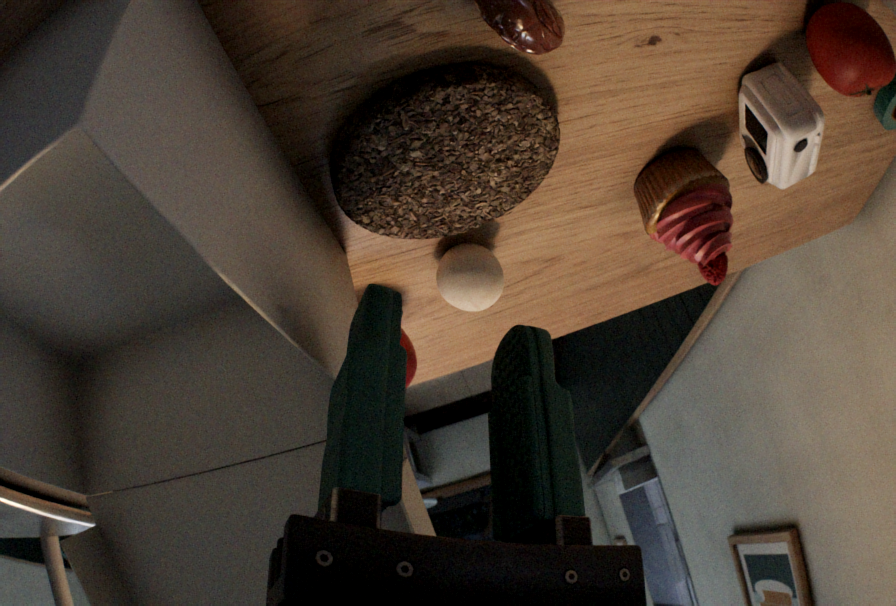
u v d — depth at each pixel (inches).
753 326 36.43
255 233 6.23
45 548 15.13
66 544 9.02
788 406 33.16
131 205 8.38
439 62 8.16
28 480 11.39
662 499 142.45
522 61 8.56
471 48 8.05
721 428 47.40
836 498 26.98
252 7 6.18
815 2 7.81
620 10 7.86
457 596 4.22
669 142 11.65
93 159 7.11
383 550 4.26
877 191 18.24
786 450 34.38
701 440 53.80
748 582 43.87
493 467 6.79
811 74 10.15
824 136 12.94
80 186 7.45
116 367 12.04
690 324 48.16
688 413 56.23
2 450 7.91
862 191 17.63
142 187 3.61
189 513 10.60
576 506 5.73
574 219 13.63
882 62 6.71
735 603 49.20
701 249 11.54
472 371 134.60
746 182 14.29
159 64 4.28
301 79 7.65
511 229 13.24
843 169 15.27
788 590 34.11
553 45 7.29
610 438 102.62
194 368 11.66
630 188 13.02
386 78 8.17
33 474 8.78
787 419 33.61
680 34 8.57
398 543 4.35
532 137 9.62
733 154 12.75
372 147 8.75
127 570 10.56
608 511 132.46
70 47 3.53
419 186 9.99
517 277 15.57
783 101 9.06
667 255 17.24
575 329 20.77
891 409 20.19
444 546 4.49
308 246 8.79
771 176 10.73
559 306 18.31
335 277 10.22
